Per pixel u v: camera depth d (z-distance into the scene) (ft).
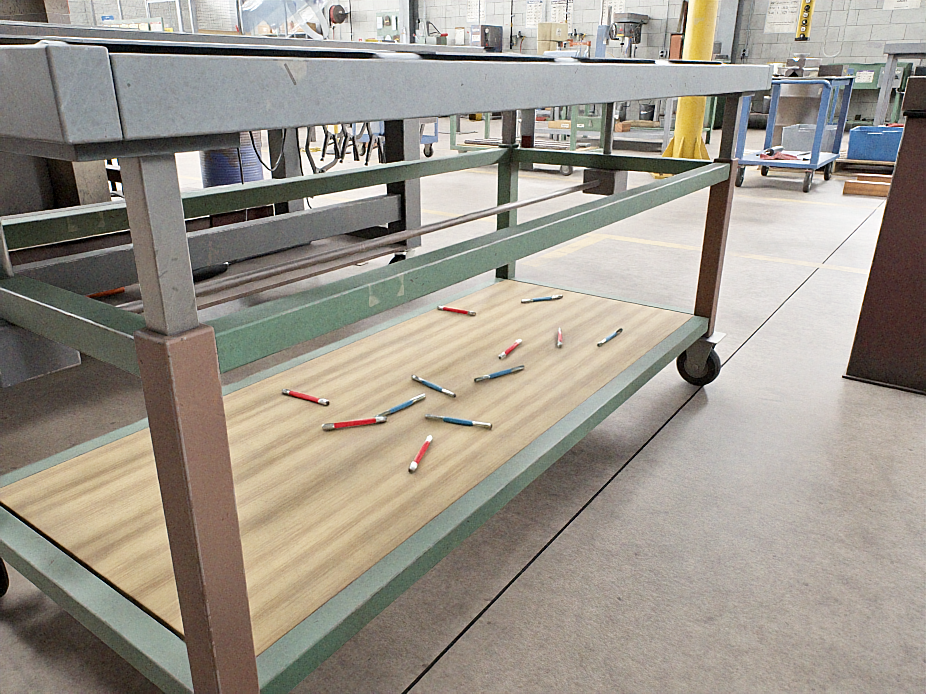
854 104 33.879
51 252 8.180
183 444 2.044
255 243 7.366
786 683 3.457
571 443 4.417
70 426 5.937
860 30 32.930
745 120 17.502
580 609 3.919
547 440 4.262
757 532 4.576
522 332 6.027
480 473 3.912
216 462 2.154
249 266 8.253
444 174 20.456
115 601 2.977
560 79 3.106
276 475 3.894
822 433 5.826
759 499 4.927
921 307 6.438
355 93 2.141
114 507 3.613
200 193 4.449
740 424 5.970
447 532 3.414
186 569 2.244
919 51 22.476
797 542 4.482
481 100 2.667
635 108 40.053
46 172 13.699
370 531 3.420
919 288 6.423
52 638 3.731
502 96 2.773
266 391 4.915
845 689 3.428
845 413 6.166
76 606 3.004
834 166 20.045
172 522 2.207
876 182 16.828
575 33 40.565
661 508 4.822
